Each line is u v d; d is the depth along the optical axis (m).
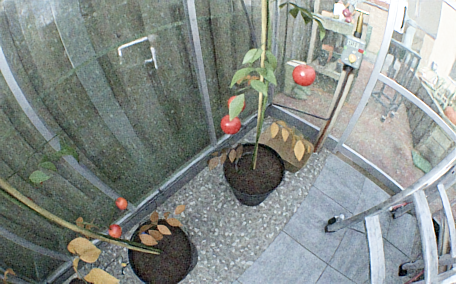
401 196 0.326
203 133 1.129
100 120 0.542
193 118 0.972
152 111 0.732
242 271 0.637
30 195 0.324
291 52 1.389
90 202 0.654
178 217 0.853
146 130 0.762
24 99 0.171
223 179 1.005
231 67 0.960
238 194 0.738
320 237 0.692
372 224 0.441
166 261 0.490
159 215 0.862
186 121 0.942
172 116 0.864
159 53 0.590
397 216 0.574
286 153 1.086
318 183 0.914
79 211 0.631
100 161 0.639
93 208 0.689
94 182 0.495
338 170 0.953
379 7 2.474
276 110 1.279
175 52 0.642
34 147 0.329
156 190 0.845
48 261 0.426
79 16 0.243
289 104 1.481
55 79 0.306
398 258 0.426
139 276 0.430
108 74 0.495
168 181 0.881
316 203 0.830
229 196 0.926
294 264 0.624
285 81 1.503
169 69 0.674
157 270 0.462
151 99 0.693
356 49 0.422
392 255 0.463
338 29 1.124
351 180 0.886
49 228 0.439
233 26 0.804
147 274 0.447
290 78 1.429
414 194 0.271
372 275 0.299
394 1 0.203
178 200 0.926
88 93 0.430
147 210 0.839
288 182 0.949
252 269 0.638
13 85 0.121
